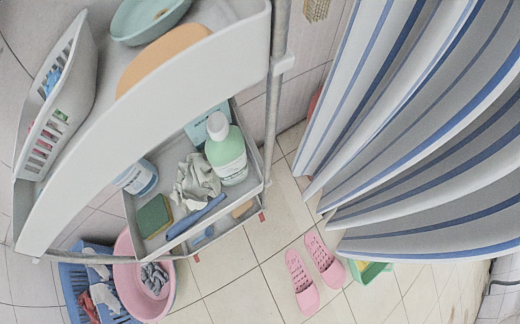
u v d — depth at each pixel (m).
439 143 0.129
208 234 0.740
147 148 0.124
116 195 0.530
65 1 0.099
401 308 0.683
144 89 0.088
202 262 0.781
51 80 0.111
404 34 0.163
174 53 0.119
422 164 0.229
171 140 0.482
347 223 0.449
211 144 0.300
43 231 0.084
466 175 0.103
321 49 0.562
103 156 0.098
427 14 0.119
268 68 0.141
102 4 0.146
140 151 0.122
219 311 0.724
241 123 0.491
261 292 0.749
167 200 0.443
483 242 0.079
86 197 0.110
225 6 0.169
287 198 0.854
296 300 0.736
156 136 0.122
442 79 0.135
